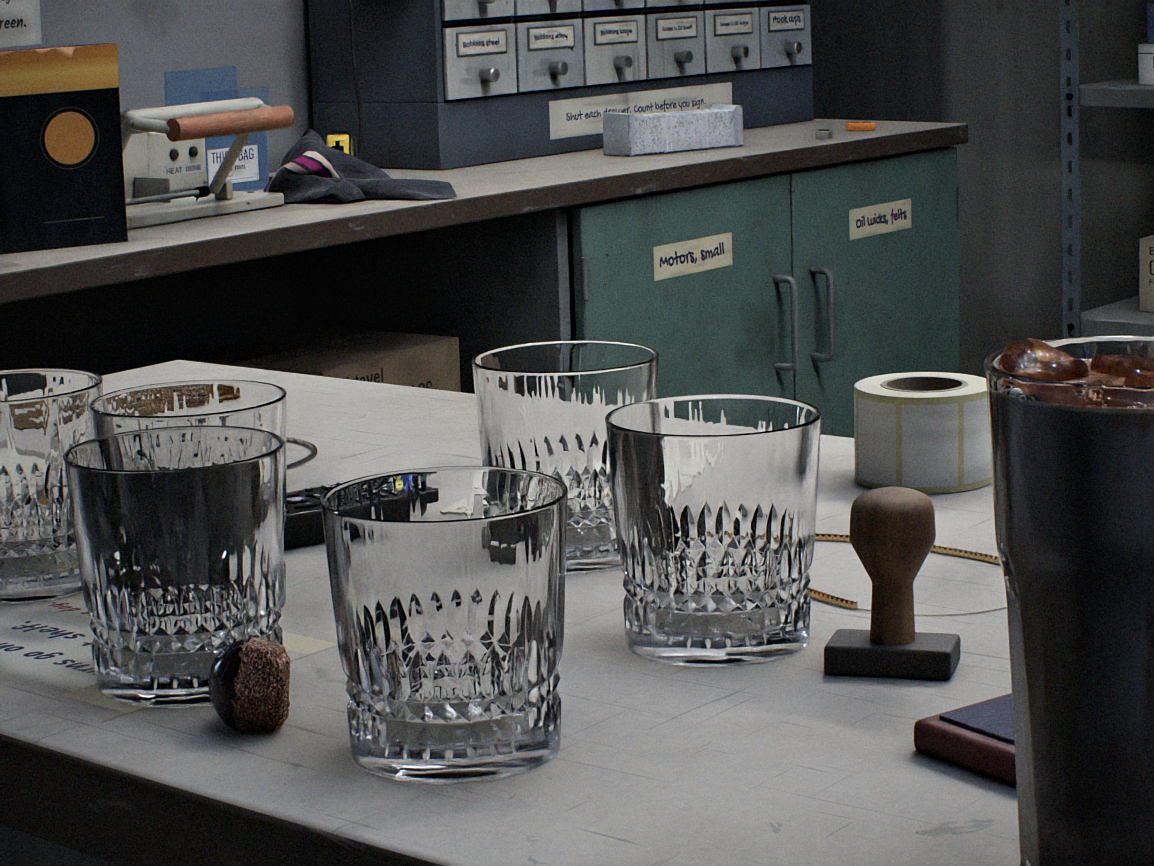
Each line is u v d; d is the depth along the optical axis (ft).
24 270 8.559
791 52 13.903
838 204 12.789
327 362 10.688
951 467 3.963
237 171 11.011
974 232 15.752
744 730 2.813
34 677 3.107
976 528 3.731
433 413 4.831
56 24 10.922
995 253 15.679
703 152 12.256
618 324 11.385
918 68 15.799
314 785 2.674
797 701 2.913
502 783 2.663
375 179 10.449
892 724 2.810
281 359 10.808
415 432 4.646
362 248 11.883
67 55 9.020
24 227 9.055
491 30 11.871
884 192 13.145
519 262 11.252
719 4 13.417
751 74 13.710
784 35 13.890
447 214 10.317
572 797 2.610
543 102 12.287
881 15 15.905
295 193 10.450
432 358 11.112
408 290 11.734
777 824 2.503
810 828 2.487
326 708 2.952
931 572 3.482
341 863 2.527
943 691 2.926
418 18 11.650
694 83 13.288
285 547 3.751
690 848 2.446
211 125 9.310
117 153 9.182
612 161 11.905
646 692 2.974
